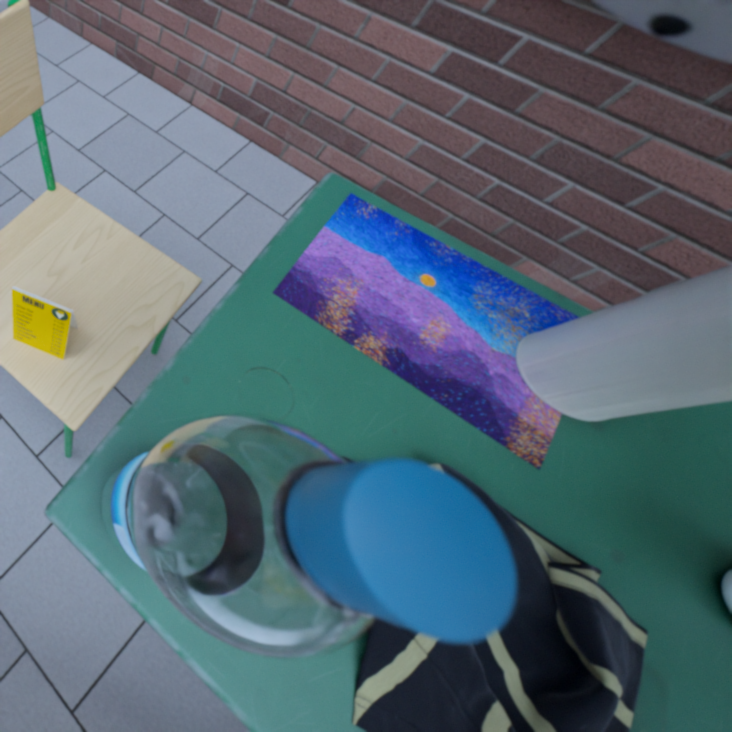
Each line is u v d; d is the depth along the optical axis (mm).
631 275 1045
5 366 737
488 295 481
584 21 853
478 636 77
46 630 945
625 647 328
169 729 867
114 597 970
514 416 420
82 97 1741
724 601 351
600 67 875
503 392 431
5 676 910
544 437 411
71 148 1612
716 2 77
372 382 439
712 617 346
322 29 1200
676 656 335
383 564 82
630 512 381
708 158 847
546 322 465
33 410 1166
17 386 1197
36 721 876
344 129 1329
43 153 827
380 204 543
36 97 722
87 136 1639
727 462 398
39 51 1884
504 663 331
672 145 870
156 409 431
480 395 430
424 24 1034
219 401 433
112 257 833
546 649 333
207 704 883
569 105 941
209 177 1534
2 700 892
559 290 1177
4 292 803
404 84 1140
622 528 376
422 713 312
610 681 297
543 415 420
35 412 1163
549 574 346
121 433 421
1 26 594
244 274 502
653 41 808
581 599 326
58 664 918
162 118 1676
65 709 884
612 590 355
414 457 405
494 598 79
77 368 732
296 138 1466
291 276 497
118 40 1775
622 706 320
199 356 455
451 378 439
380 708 322
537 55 929
